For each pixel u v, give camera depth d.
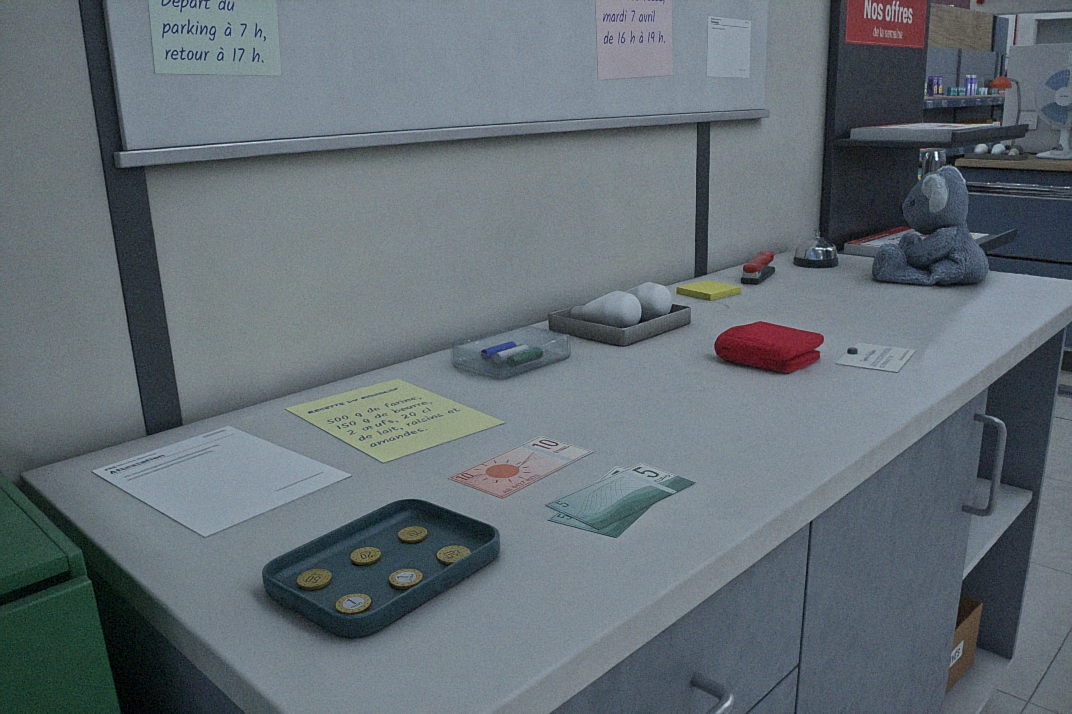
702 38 1.464
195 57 0.863
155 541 0.678
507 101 1.175
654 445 0.834
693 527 0.674
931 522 1.058
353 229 1.054
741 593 0.719
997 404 1.591
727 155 1.608
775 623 0.780
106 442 0.884
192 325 0.929
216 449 0.857
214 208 0.923
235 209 0.941
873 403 0.923
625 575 0.610
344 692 0.496
